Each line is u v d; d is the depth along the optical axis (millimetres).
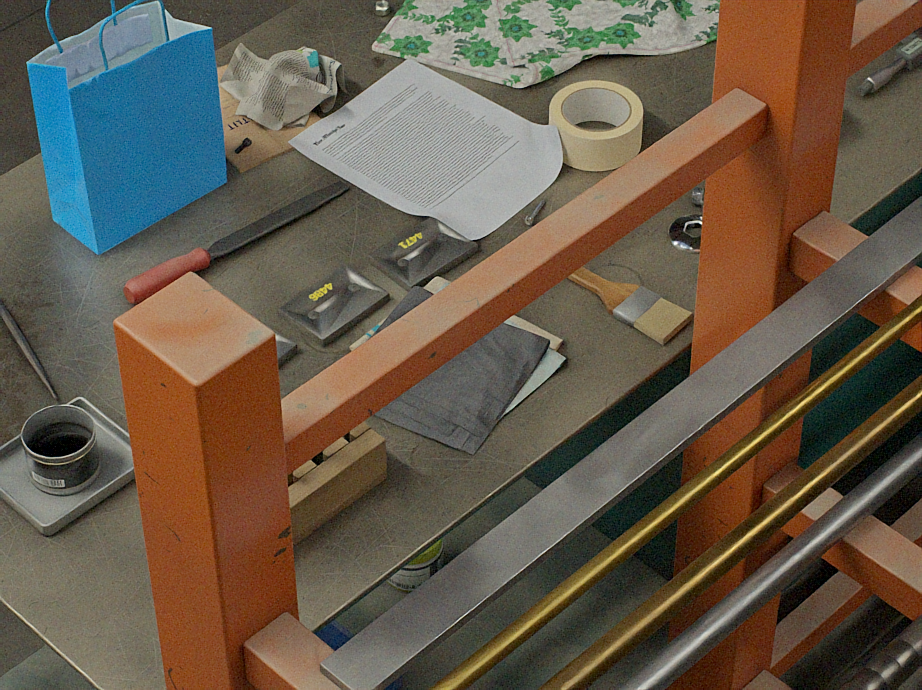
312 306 2631
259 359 1830
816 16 2191
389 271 2672
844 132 2856
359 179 2798
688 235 2714
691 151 2225
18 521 2429
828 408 3188
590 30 2979
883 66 2945
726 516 2674
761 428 2157
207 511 1889
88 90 2589
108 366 2585
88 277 2685
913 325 2263
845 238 2364
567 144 2793
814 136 2305
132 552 2399
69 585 2369
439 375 2553
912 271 2329
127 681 2285
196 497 1891
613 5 3018
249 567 1964
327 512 2417
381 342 2049
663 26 2977
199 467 1858
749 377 2211
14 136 4275
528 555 2061
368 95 2909
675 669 2411
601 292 2649
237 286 2673
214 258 2705
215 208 2766
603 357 2590
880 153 2828
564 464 3353
